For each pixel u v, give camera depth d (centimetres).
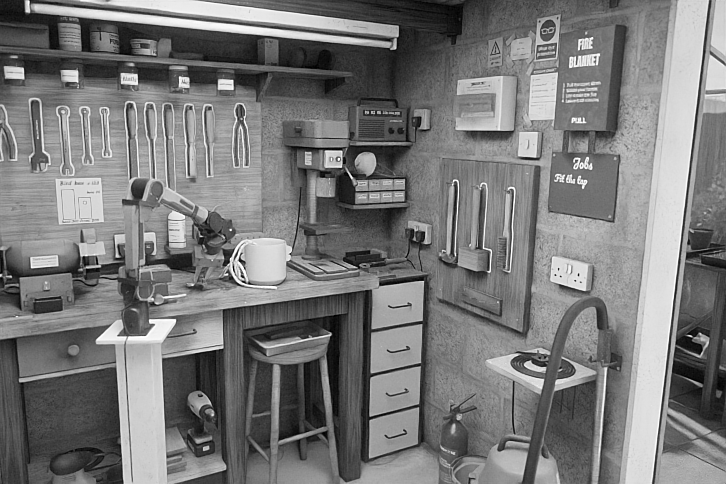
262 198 256.2
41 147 204.7
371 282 229.0
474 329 240.2
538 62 200.3
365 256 266.4
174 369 249.2
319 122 218.5
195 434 226.0
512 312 215.8
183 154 230.7
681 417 308.1
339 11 208.7
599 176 181.7
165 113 222.6
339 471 249.7
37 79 202.3
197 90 229.3
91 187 216.2
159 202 167.7
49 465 194.6
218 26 190.0
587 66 177.3
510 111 209.7
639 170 170.4
